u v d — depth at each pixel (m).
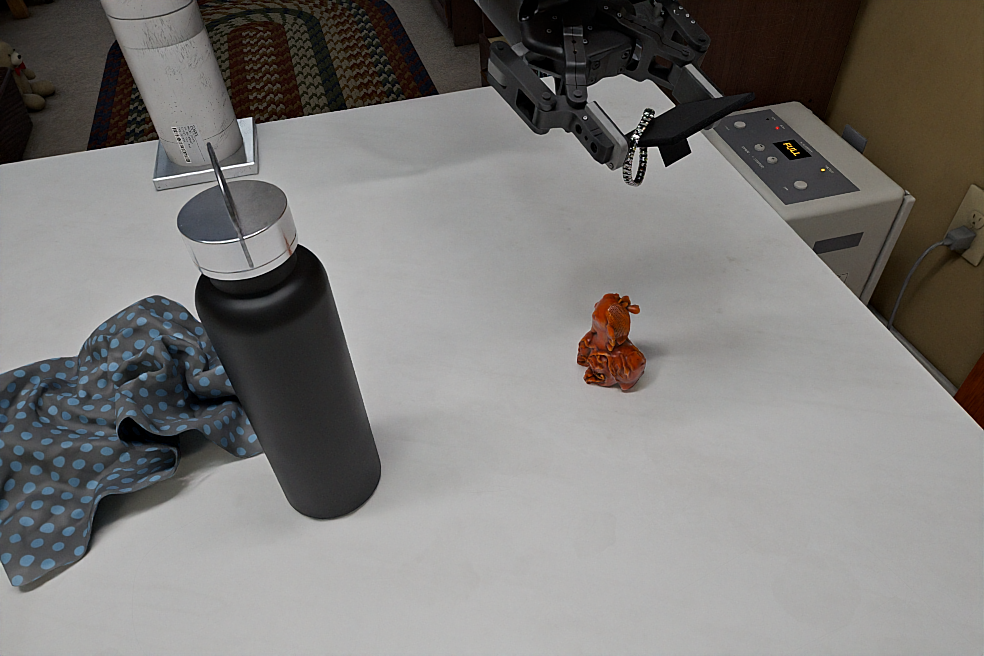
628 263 0.697
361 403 0.473
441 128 0.904
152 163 0.873
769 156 1.232
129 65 0.760
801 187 1.156
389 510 0.512
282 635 0.451
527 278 0.688
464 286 0.684
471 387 0.592
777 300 0.651
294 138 0.902
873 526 0.487
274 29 3.074
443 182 0.815
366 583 0.474
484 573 0.475
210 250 0.342
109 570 0.489
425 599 0.464
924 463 0.521
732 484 0.515
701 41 0.440
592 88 0.963
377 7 3.213
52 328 0.667
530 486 0.521
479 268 0.702
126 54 0.747
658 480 0.520
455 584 0.470
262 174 0.844
